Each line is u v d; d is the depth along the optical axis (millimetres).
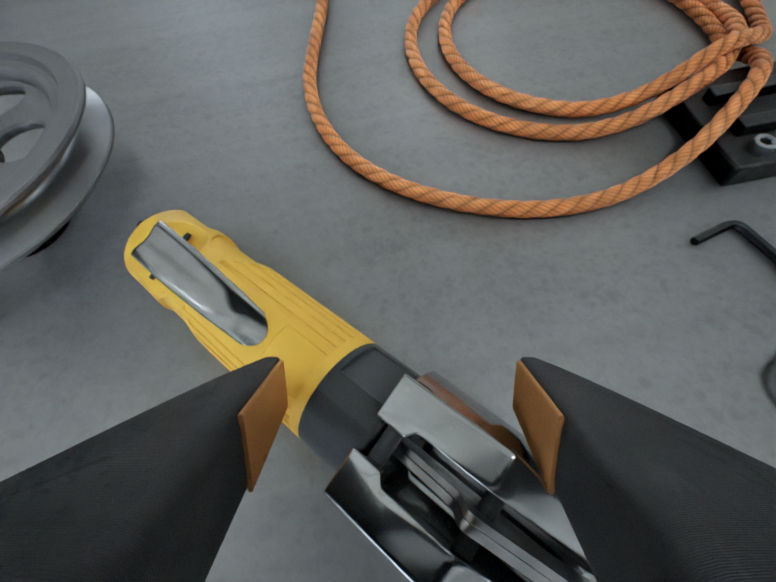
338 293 186
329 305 183
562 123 228
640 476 61
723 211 191
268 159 232
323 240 201
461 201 196
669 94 205
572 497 77
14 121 182
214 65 282
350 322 178
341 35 288
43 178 166
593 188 204
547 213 192
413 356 168
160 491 60
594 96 237
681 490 58
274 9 312
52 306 194
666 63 246
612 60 252
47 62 189
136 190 228
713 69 206
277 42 290
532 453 97
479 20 284
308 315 132
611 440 71
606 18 274
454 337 171
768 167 189
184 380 171
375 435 108
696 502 56
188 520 63
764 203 192
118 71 287
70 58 300
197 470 67
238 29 302
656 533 53
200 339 145
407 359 168
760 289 171
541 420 91
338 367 116
